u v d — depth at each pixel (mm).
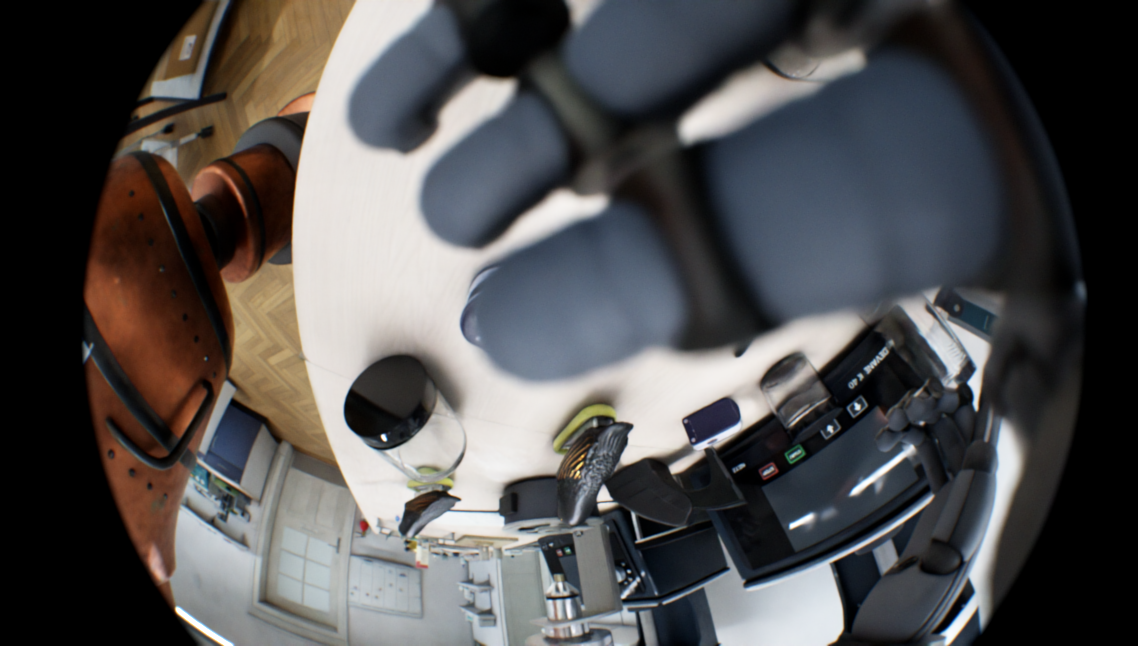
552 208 116
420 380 140
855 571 208
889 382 188
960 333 262
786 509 248
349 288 120
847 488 197
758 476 291
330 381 163
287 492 1701
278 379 1335
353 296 124
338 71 52
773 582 220
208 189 116
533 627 1406
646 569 393
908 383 168
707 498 257
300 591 995
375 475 292
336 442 226
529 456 273
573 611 216
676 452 333
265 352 1155
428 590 1908
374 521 556
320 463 2266
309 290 113
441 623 1660
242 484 1014
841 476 208
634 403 229
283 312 1024
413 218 106
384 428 115
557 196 113
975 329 156
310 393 1483
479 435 232
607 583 265
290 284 942
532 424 229
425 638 1410
